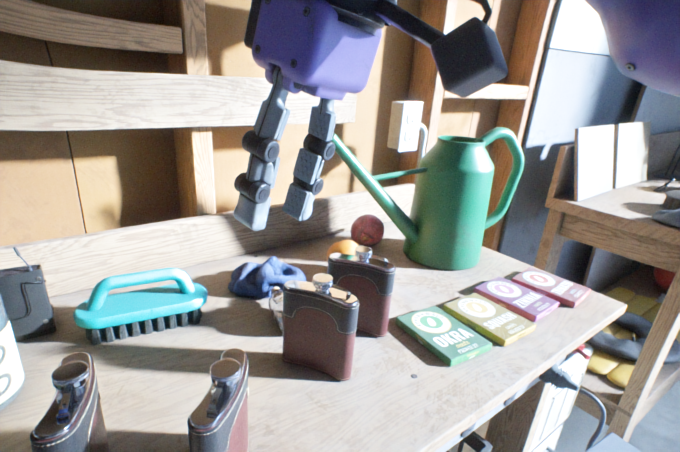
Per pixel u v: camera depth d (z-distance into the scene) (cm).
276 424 45.9
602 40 144.9
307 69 21.3
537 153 145.6
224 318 63.6
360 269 58.7
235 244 82.6
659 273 202.2
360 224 89.0
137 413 46.0
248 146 24.0
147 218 81.8
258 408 47.8
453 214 79.7
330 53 21.8
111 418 45.1
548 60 129.6
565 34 130.0
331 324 50.3
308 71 21.4
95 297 55.6
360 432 45.6
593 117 162.4
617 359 152.1
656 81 17.9
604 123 170.4
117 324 56.0
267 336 60.2
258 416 46.7
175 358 54.7
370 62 24.9
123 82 61.7
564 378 67.8
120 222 79.0
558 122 147.0
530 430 89.8
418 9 104.5
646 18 16.8
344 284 60.2
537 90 132.9
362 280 59.3
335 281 60.1
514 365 58.0
